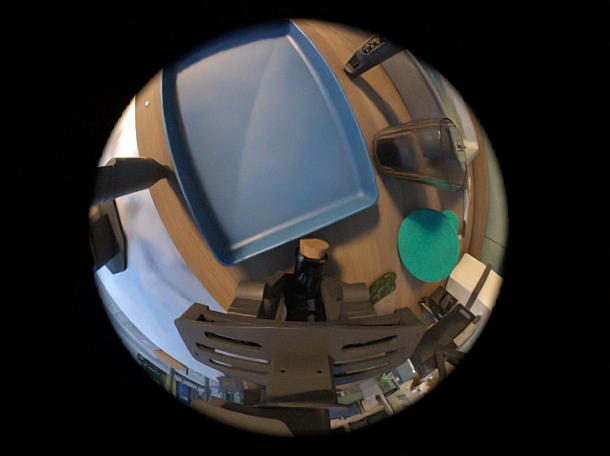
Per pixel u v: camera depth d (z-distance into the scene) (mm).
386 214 195
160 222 189
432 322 452
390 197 189
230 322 77
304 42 85
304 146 146
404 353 63
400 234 202
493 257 210
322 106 134
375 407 907
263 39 83
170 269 215
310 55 99
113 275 178
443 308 256
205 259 166
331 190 165
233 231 158
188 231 152
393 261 226
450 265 129
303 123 138
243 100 117
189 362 317
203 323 62
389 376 627
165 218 141
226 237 158
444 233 133
